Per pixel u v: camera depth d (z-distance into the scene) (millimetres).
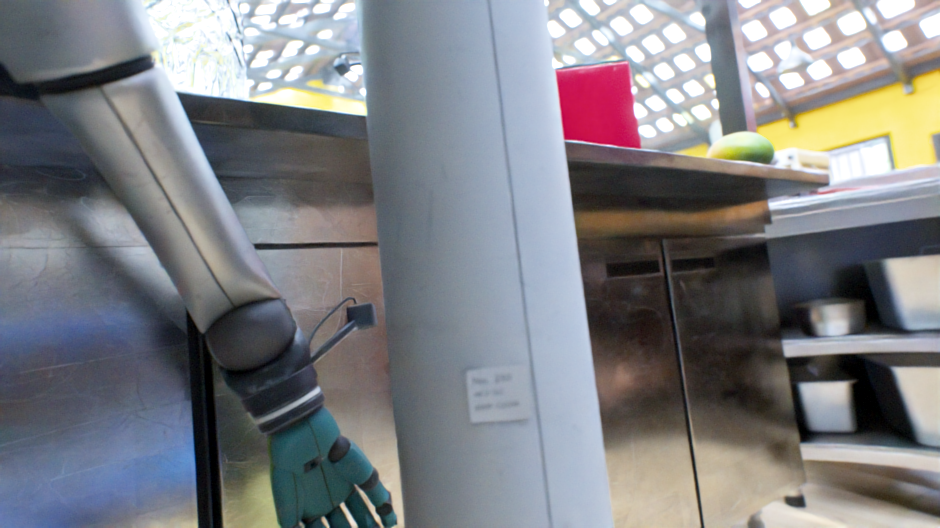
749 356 1290
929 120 5461
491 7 364
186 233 397
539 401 339
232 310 448
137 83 354
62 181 575
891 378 1515
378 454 729
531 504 330
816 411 1619
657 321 1110
